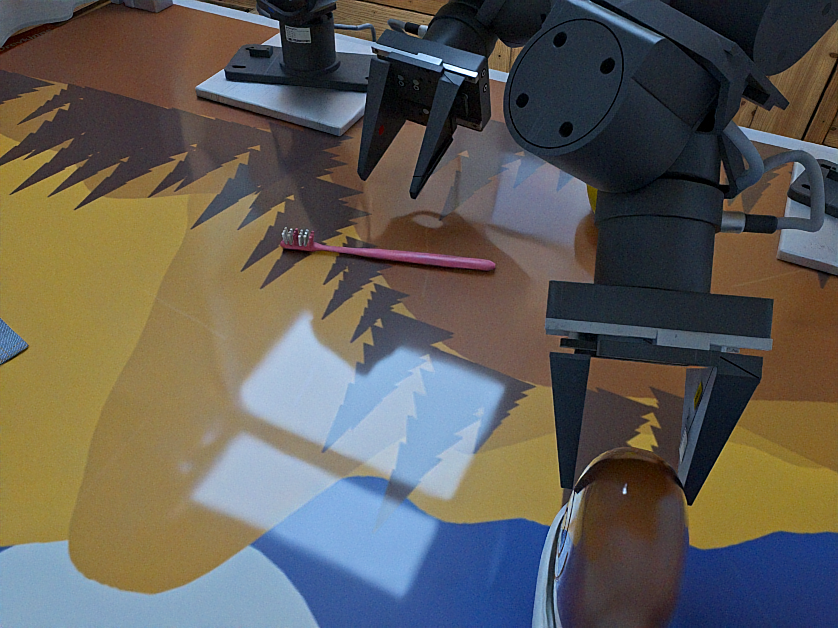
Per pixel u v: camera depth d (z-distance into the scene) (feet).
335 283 1.935
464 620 1.290
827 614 1.313
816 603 1.327
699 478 1.191
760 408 1.656
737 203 2.247
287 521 1.423
